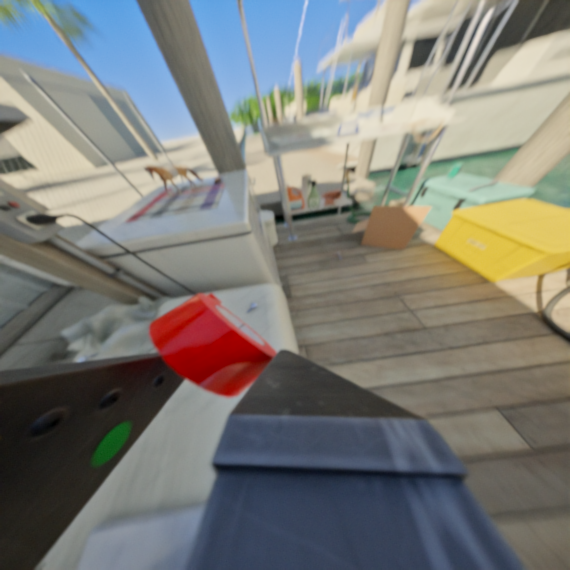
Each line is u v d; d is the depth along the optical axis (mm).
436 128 1182
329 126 1393
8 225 349
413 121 1344
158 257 581
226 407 337
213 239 555
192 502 256
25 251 405
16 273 1410
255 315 488
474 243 1129
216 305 126
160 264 611
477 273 1181
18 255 412
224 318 95
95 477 51
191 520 238
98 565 222
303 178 1544
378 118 1386
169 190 921
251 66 1087
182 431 320
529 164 1422
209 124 1326
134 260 579
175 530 234
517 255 938
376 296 1154
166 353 78
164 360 79
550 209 1051
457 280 1161
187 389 372
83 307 1482
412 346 895
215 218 542
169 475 281
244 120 40199
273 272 958
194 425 324
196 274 685
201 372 77
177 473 281
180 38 998
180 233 509
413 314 1024
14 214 357
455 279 1169
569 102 1163
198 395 360
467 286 1116
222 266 661
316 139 1173
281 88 38292
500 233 967
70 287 1708
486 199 1214
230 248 584
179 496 262
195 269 658
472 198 1273
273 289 566
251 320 478
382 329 983
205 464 284
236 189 759
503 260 1008
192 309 93
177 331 84
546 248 827
